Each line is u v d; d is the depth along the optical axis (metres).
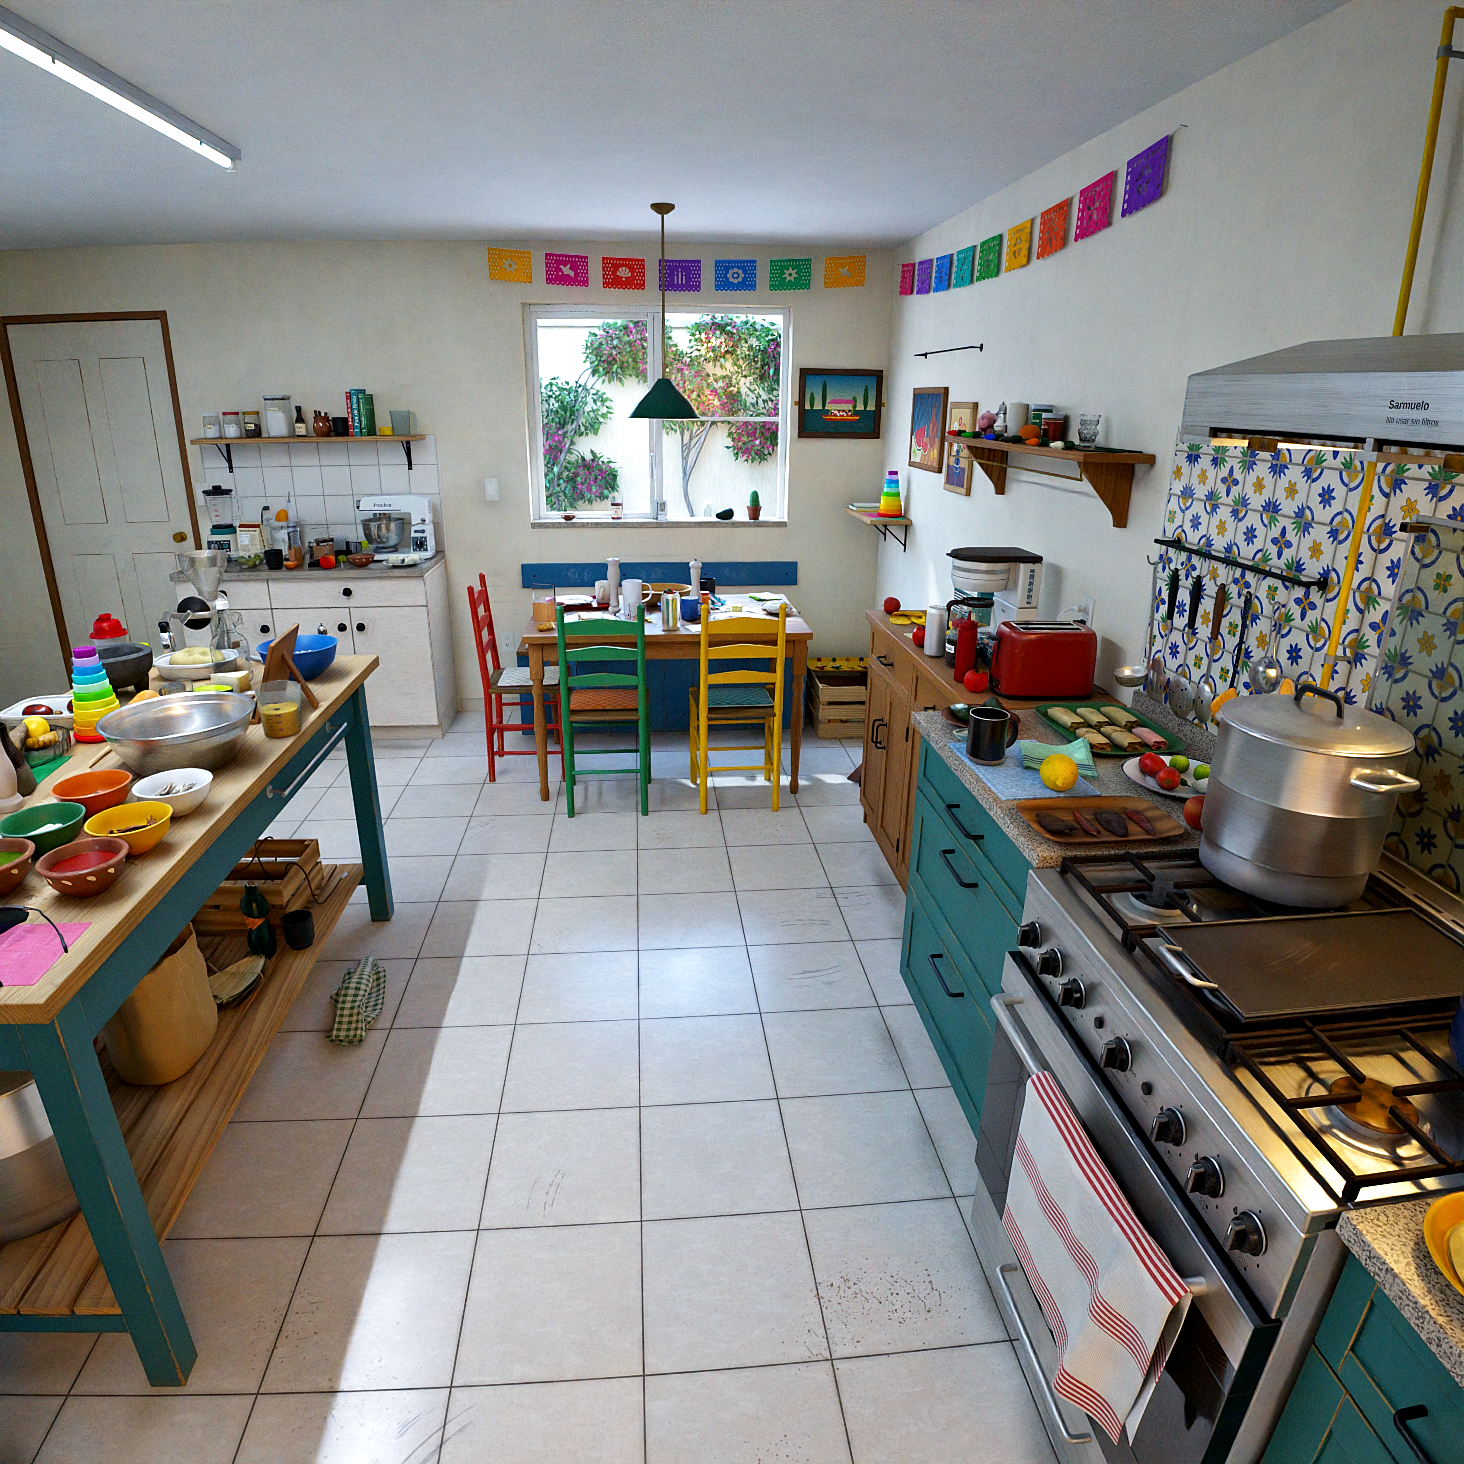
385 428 4.403
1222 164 1.941
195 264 4.219
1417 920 1.358
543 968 2.814
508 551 4.841
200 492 4.562
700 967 2.831
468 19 1.755
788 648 3.850
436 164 2.897
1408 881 1.449
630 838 3.660
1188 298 2.104
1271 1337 0.960
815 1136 2.172
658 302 4.491
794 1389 1.584
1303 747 1.326
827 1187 2.026
